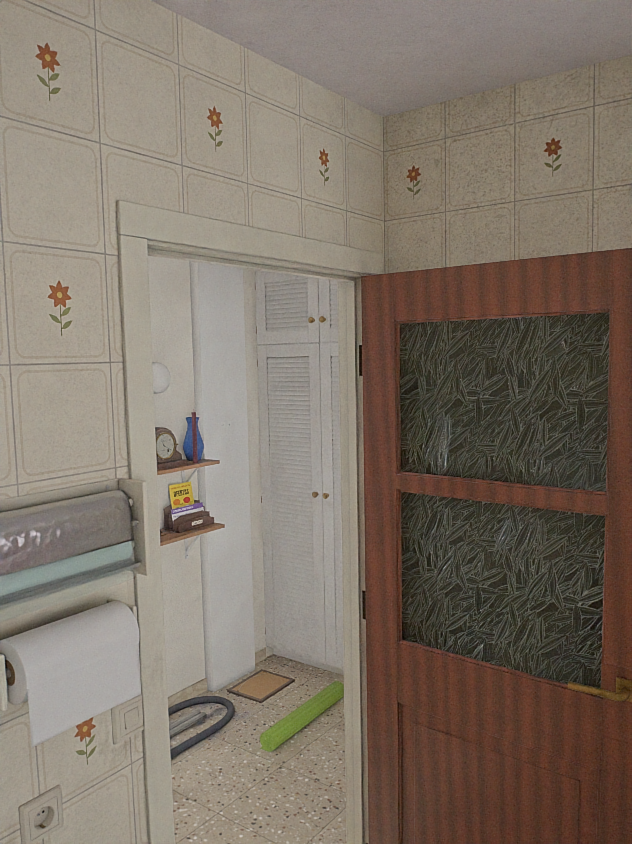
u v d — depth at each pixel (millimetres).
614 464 1577
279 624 4119
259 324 3987
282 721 3279
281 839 2598
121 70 1293
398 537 1967
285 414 3945
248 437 3999
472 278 1752
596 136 1688
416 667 1964
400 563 1975
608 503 1594
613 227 1685
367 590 2048
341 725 3406
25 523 1110
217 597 3765
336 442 3744
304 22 1443
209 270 3612
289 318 3865
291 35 1501
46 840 1235
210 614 3728
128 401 1328
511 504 1746
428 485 1887
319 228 1808
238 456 3851
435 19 1440
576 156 1721
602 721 1646
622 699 1560
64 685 1120
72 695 1134
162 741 1432
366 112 1961
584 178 1714
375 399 1969
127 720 1360
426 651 1939
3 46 1109
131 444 1337
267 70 1619
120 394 1326
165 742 1439
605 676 1632
